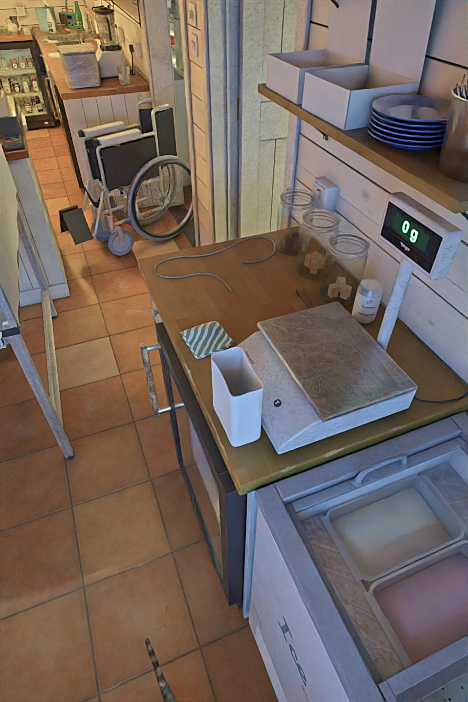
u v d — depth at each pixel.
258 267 1.435
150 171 2.923
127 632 1.492
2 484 1.886
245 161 2.381
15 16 4.712
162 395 2.243
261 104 2.215
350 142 0.929
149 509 1.806
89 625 1.508
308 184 1.517
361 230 1.305
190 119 2.494
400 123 0.824
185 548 1.693
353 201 1.305
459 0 0.836
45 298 2.482
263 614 1.167
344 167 1.303
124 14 3.368
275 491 0.889
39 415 2.152
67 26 4.891
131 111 3.225
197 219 2.920
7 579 1.613
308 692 0.912
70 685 1.387
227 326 1.224
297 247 1.374
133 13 3.110
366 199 1.246
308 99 1.043
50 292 2.775
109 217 2.962
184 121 3.466
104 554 1.676
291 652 0.962
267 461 0.916
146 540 1.715
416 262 0.848
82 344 2.517
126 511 1.799
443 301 1.074
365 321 1.217
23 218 2.436
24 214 2.429
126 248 3.180
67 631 1.494
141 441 2.044
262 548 0.964
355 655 0.689
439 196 0.746
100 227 3.245
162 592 1.581
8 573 1.627
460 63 0.868
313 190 1.424
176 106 3.373
